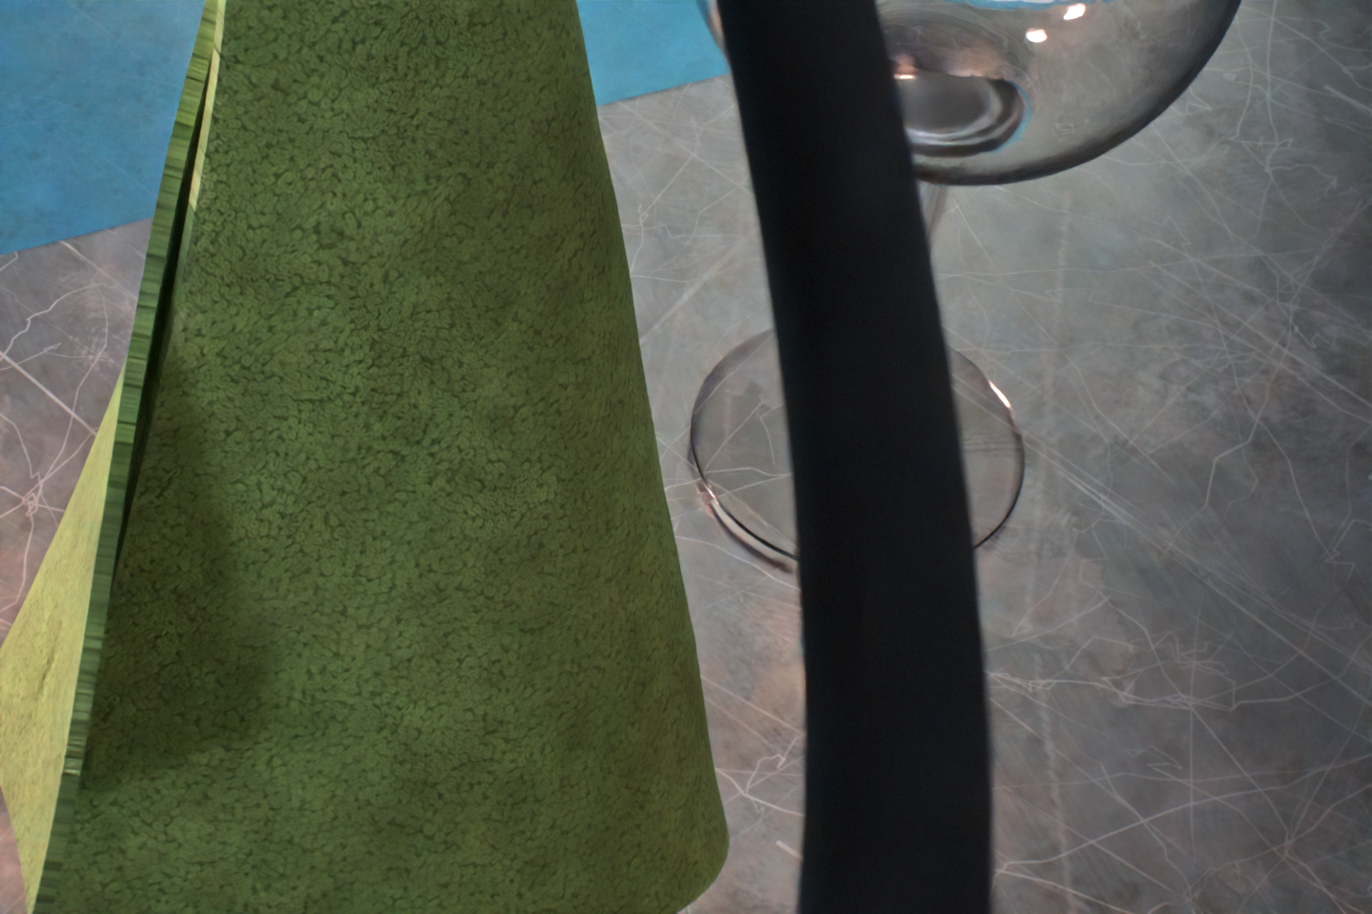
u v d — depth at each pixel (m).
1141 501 0.830
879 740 0.110
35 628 0.429
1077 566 0.816
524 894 0.443
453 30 0.372
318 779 0.424
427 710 0.423
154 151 1.931
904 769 0.109
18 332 0.843
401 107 0.373
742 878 0.754
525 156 0.389
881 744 0.110
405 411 0.397
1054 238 0.885
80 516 0.417
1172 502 0.830
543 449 0.412
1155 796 0.774
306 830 0.428
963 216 0.888
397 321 0.390
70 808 0.391
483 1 0.372
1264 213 0.895
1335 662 0.802
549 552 0.420
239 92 0.363
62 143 1.931
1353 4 0.950
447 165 0.382
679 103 0.908
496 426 0.406
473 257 0.391
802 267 0.124
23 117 1.942
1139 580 0.814
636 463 0.431
